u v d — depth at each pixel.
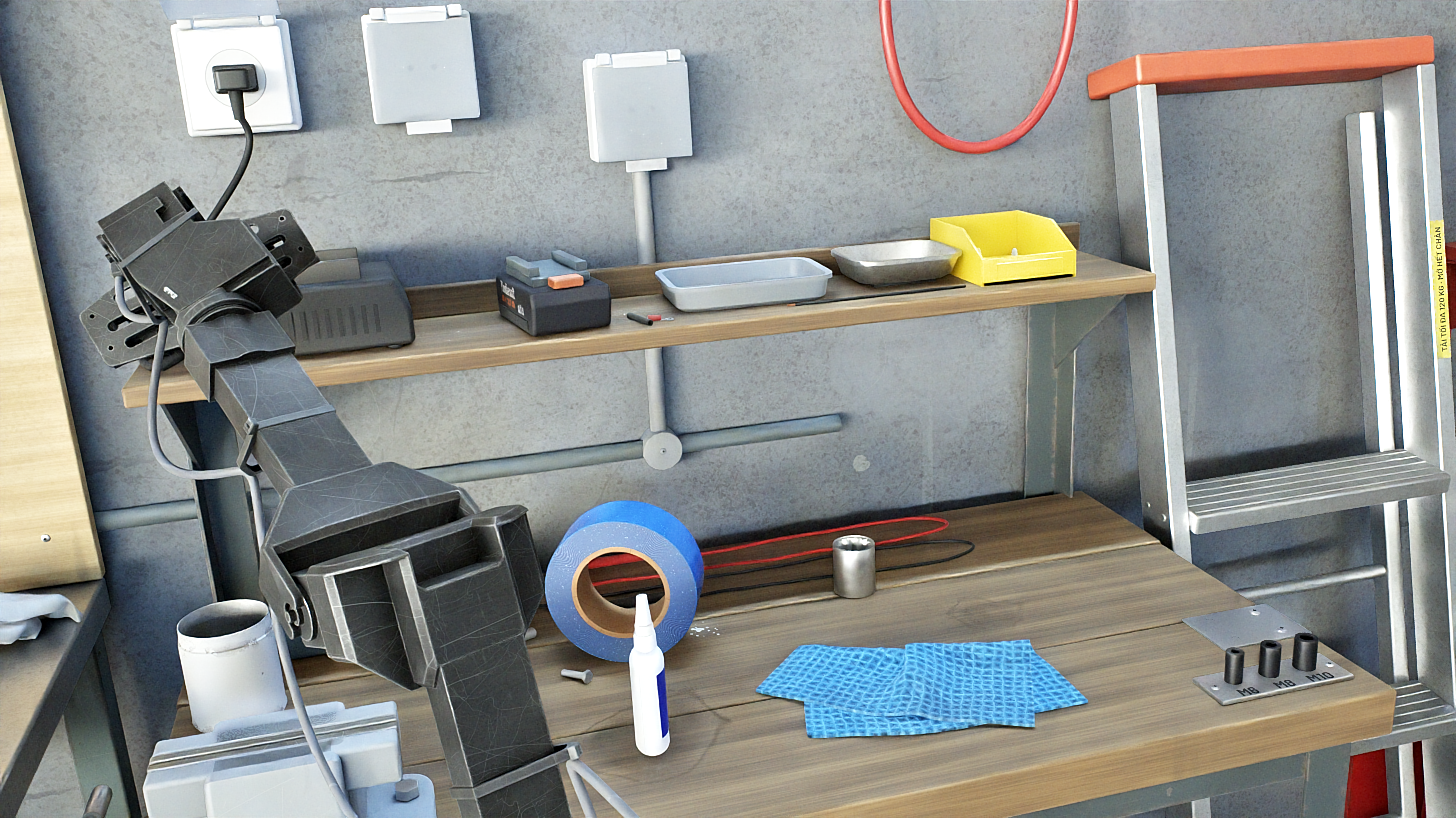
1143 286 1.237
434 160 1.214
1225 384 1.522
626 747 0.969
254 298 0.690
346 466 0.618
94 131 1.131
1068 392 1.386
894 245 1.305
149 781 0.729
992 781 0.911
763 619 1.165
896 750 0.946
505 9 1.193
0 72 1.099
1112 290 1.229
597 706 1.031
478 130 1.217
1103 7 1.350
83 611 1.137
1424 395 1.402
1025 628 1.122
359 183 1.201
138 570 1.245
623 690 1.053
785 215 1.320
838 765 0.931
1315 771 1.019
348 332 1.078
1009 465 1.474
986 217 1.328
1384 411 1.443
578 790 0.540
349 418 1.259
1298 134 1.455
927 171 1.348
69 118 1.123
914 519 1.373
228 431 1.189
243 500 1.210
